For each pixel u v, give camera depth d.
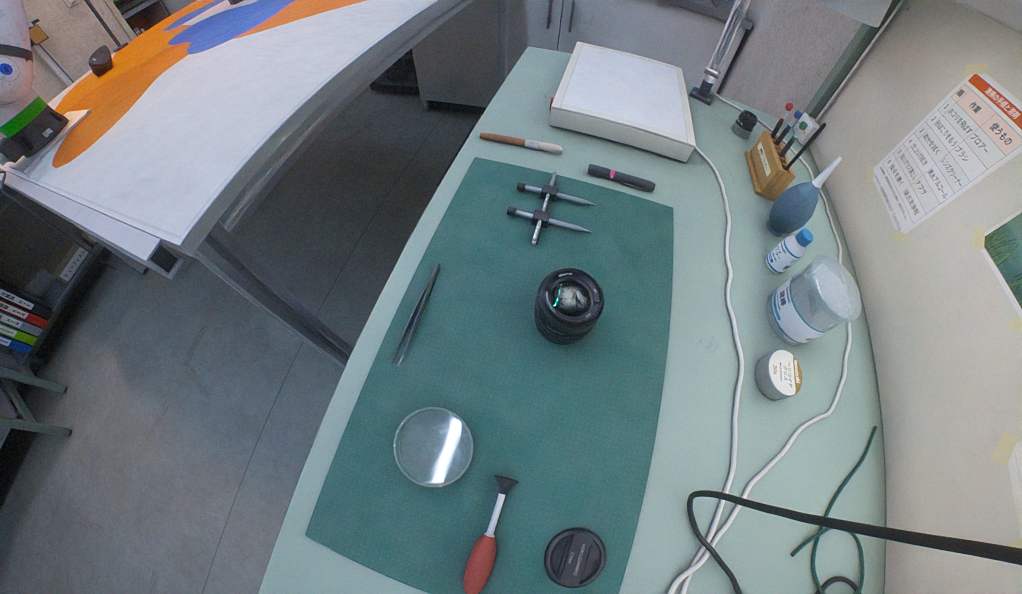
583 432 0.293
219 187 0.300
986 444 0.145
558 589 0.227
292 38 0.507
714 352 0.328
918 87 0.254
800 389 0.303
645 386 0.311
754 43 0.866
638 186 0.434
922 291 0.252
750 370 0.317
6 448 0.800
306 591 0.220
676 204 0.427
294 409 1.033
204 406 1.015
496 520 0.247
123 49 0.803
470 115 1.765
